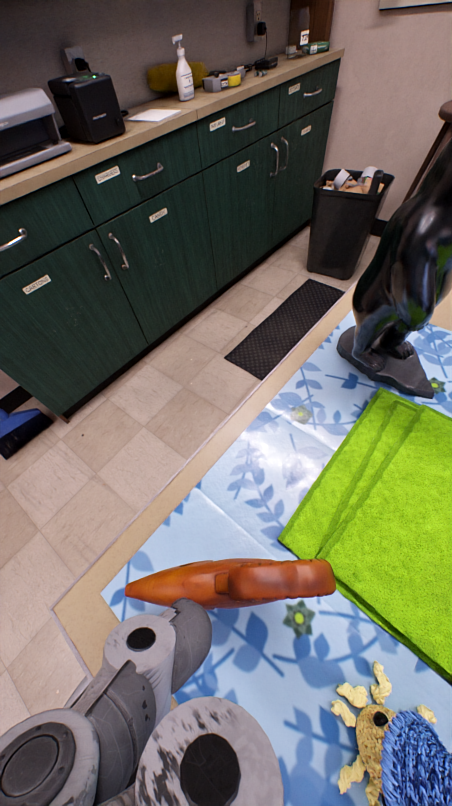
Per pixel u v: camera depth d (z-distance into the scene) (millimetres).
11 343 1011
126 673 86
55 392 1251
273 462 242
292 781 146
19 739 65
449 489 209
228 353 1575
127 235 1130
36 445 1365
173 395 1450
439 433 234
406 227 174
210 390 1444
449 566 183
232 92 1165
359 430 246
